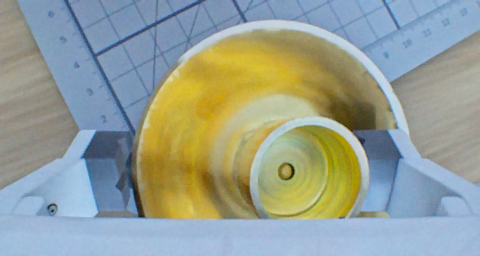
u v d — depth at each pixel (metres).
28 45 0.132
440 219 0.071
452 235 0.066
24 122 0.131
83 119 0.130
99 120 0.131
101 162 0.105
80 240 0.067
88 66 0.131
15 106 0.131
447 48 0.148
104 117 0.131
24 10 0.130
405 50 0.143
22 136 0.131
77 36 0.131
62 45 0.131
